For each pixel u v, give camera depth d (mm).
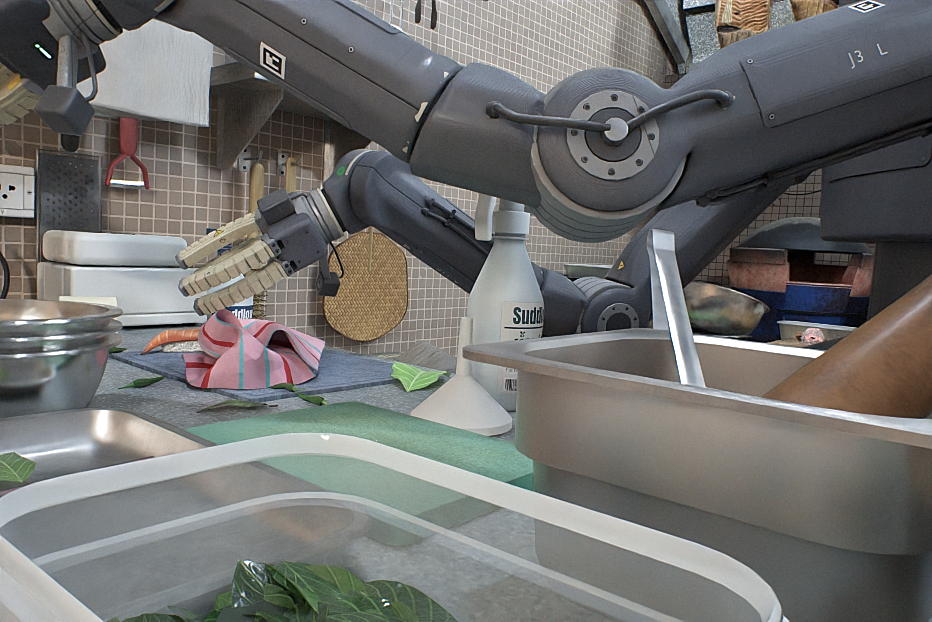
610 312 911
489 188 500
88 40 519
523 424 283
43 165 1026
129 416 451
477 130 469
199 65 986
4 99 542
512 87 473
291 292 1395
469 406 540
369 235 1488
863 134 490
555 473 277
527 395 280
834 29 473
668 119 460
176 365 726
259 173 1257
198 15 499
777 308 1971
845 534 206
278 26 482
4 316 547
